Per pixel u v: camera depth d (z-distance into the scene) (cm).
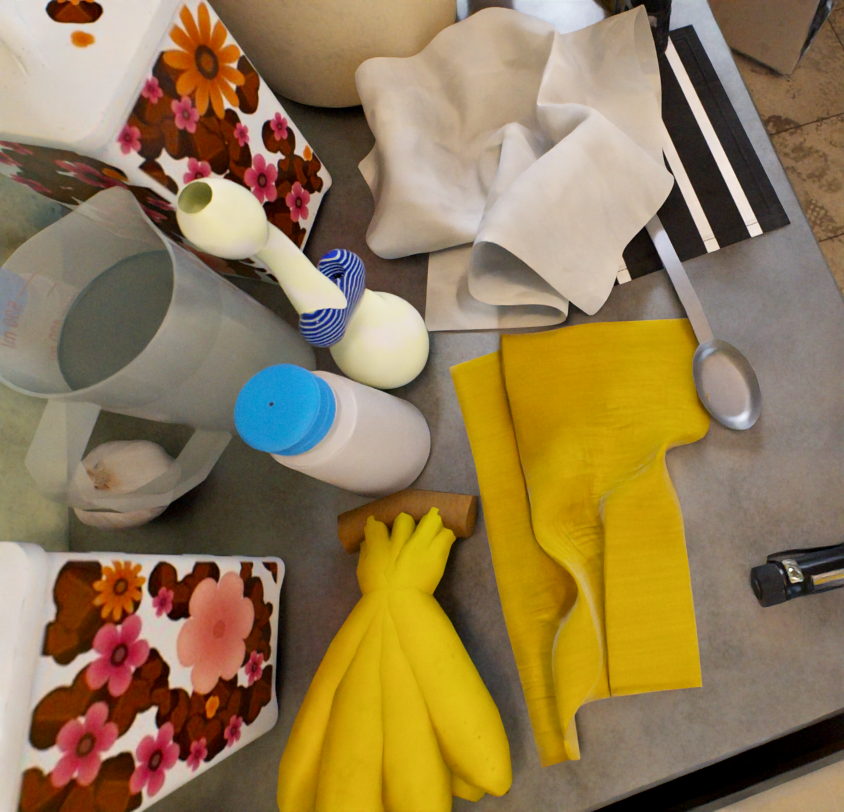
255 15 32.7
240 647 27.1
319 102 38.7
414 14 36.6
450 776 25.0
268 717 28.7
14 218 35.3
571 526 31.4
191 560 24.7
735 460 33.2
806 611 30.8
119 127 23.2
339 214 38.1
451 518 29.9
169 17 24.3
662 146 39.3
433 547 28.9
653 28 38.7
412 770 23.6
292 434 22.8
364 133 39.9
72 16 22.4
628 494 30.2
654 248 37.0
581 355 34.5
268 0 31.7
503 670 30.1
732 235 37.3
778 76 149.7
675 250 37.0
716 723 29.4
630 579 30.3
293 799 24.0
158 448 31.5
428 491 30.7
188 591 24.2
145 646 21.7
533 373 33.3
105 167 24.0
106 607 20.2
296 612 31.0
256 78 30.2
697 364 34.4
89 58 22.3
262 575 29.5
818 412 34.0
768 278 36.5
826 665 30.1
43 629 17.9
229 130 29.0
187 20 25.5
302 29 33.5
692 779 35.6
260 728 28.0
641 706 29.6
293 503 32.7
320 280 24.8
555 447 31.7
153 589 22.3
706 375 34.5
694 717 29.4
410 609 26.3
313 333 24.9
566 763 28.9
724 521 32.2
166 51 24.7
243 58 29.1
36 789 17.1
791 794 28.4
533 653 30.3
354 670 24.6
